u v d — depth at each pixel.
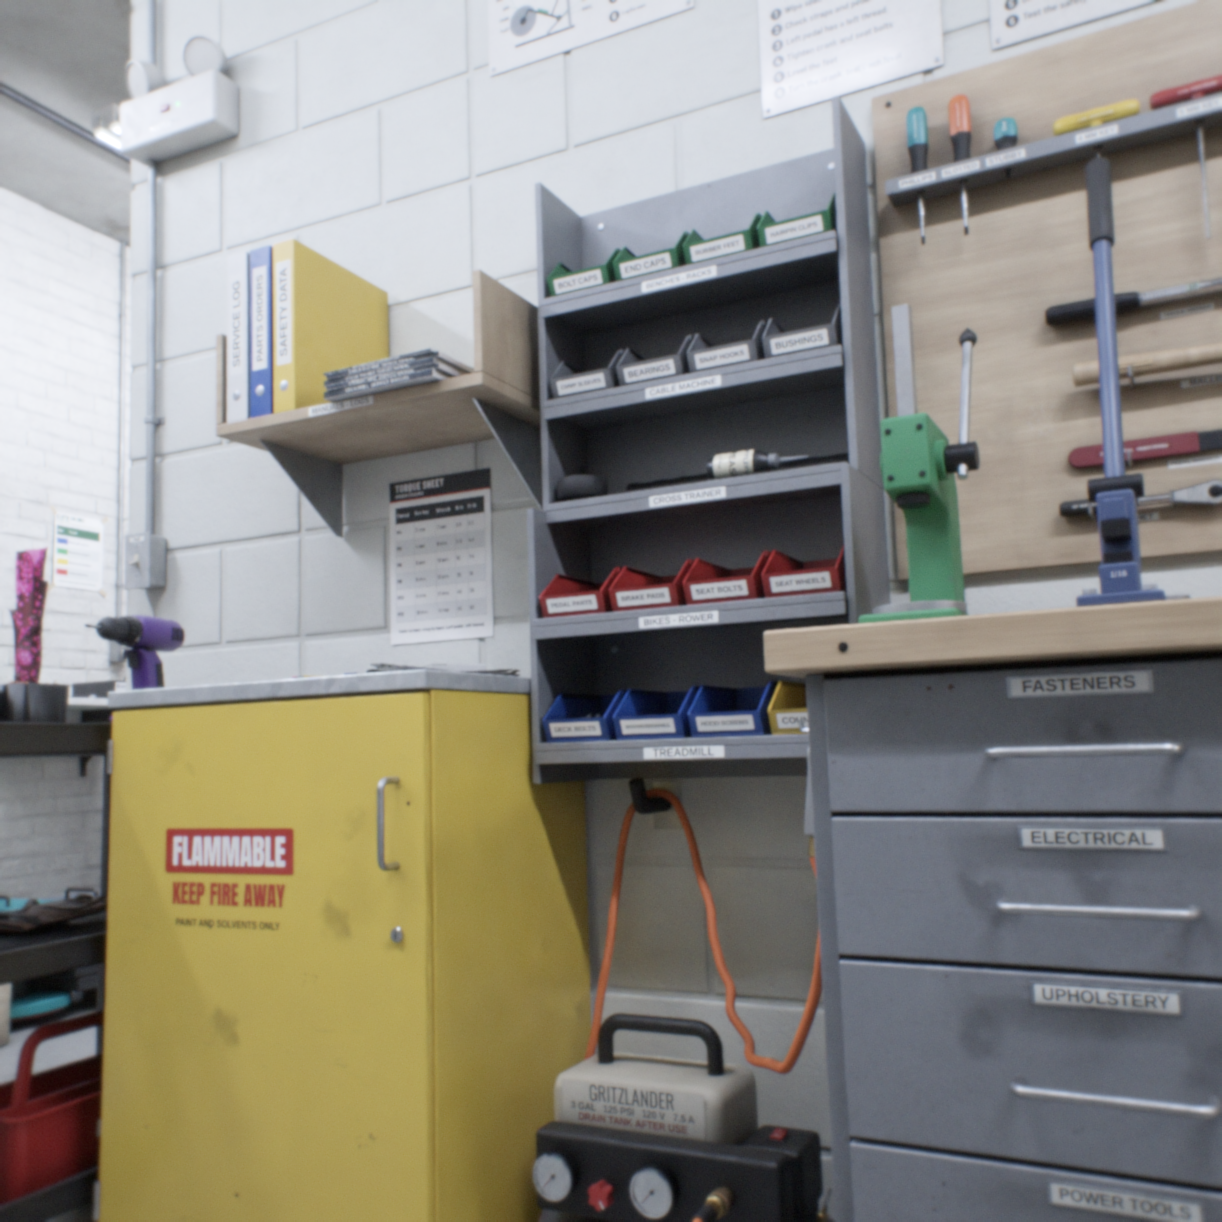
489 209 2.084
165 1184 1.625
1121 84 1.598
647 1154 1.405
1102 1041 0.999
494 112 2.097
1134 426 1.550
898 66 1.756
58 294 4.440
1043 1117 1.015
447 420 1.912
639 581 1.764
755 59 1.870
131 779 1.728
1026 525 1.600
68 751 1.751
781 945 1.721
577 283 1.808
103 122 3.386
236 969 1.603
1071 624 1.006
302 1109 1.530
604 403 1.754
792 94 1.830
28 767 4.168
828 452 1.742
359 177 2.230
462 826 1.555
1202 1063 0.965
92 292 4.587
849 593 1.517
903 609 1.288
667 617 1.619
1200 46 1.557
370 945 1.505
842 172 1.627
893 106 1.741
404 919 1.484
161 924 1.674
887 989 1.084
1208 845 0.976
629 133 1.970
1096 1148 0.995
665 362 1.722
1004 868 1.047
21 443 4.249
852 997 1.098
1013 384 1.625
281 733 1.605
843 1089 1.112
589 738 1.678
